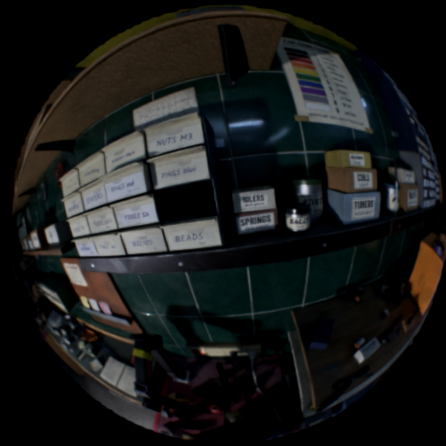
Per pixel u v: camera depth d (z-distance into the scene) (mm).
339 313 467
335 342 356
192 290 556
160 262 329
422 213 248
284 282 528
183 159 272
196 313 594
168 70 264
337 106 334
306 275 518
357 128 348
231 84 343
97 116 342
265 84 340
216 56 242
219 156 417
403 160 323
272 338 637
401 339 154
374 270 508
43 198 465
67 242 385
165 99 362
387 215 303
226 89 353
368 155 264
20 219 586
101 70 131
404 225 271
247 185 438
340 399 153
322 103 339
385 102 255
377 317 349
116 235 320
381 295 433
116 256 343
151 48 145
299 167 414
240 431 199
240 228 347
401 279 428
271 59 257
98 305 645
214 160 331
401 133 260
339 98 321
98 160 273
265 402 393
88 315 744
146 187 273
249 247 308
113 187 274
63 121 215
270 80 333
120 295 600
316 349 362
